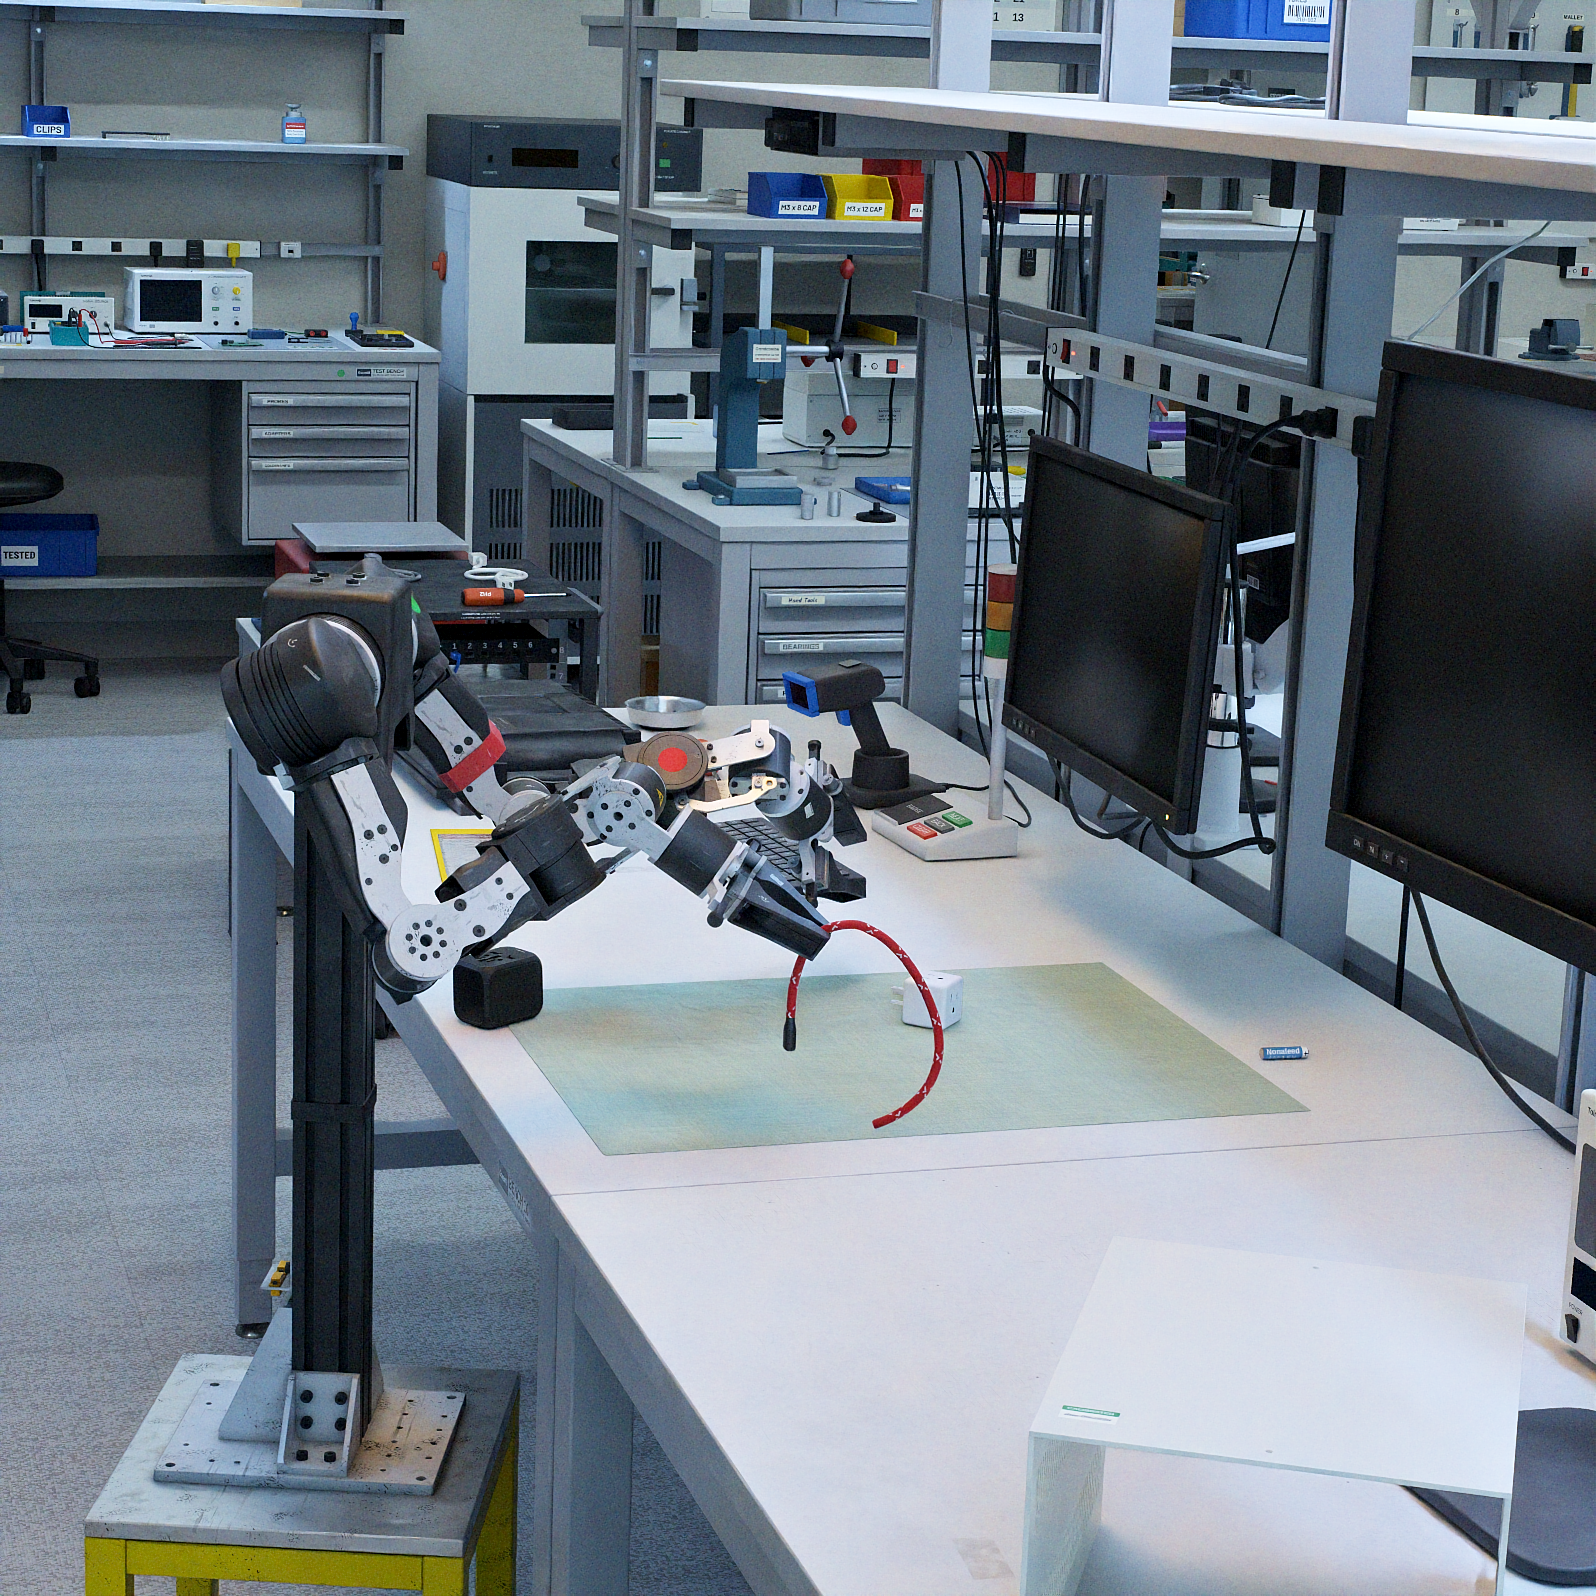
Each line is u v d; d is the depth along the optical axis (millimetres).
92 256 8749
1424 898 3567
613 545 6253
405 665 2809
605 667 6342
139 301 8424
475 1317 4501
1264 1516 2043
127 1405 4174
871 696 3859
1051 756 3631
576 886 2659
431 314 8892
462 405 8540
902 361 6269
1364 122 3149
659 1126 2725
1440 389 2091
